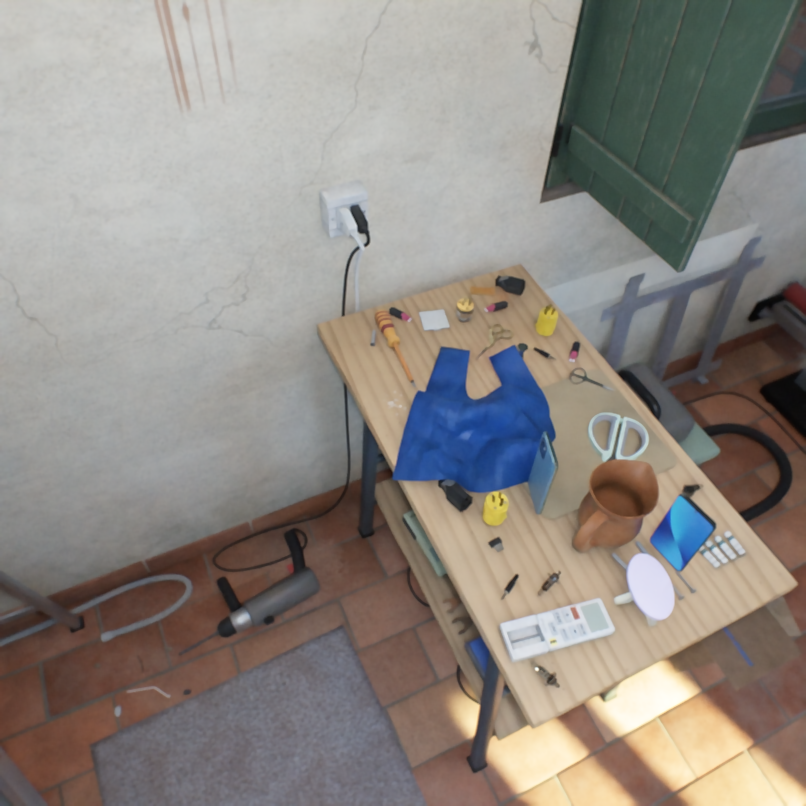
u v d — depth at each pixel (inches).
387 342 53.98
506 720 57.76
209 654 69.39
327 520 79.56
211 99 40.42
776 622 72.99
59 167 39.45
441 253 58.45
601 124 50.96
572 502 45.45
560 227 62.68
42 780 61.62
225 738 64.32
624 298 75.61
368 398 50.86
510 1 44.11
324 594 73.74
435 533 43.88
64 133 38.21
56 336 47.72
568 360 53.88
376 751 63.99
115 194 42.12
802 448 87.77
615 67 47.71
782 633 72.23
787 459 85.35
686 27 41.33
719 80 40.54
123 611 71.97
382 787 62.08
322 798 61.37
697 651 70.84
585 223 63.82
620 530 40.55
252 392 60.86
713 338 89.58
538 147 54.39
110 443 57.78
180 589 73.72
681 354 92.95
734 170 67.84
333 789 61.86
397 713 66.28
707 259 77.82
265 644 70.18
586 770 63.48
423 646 70.65
